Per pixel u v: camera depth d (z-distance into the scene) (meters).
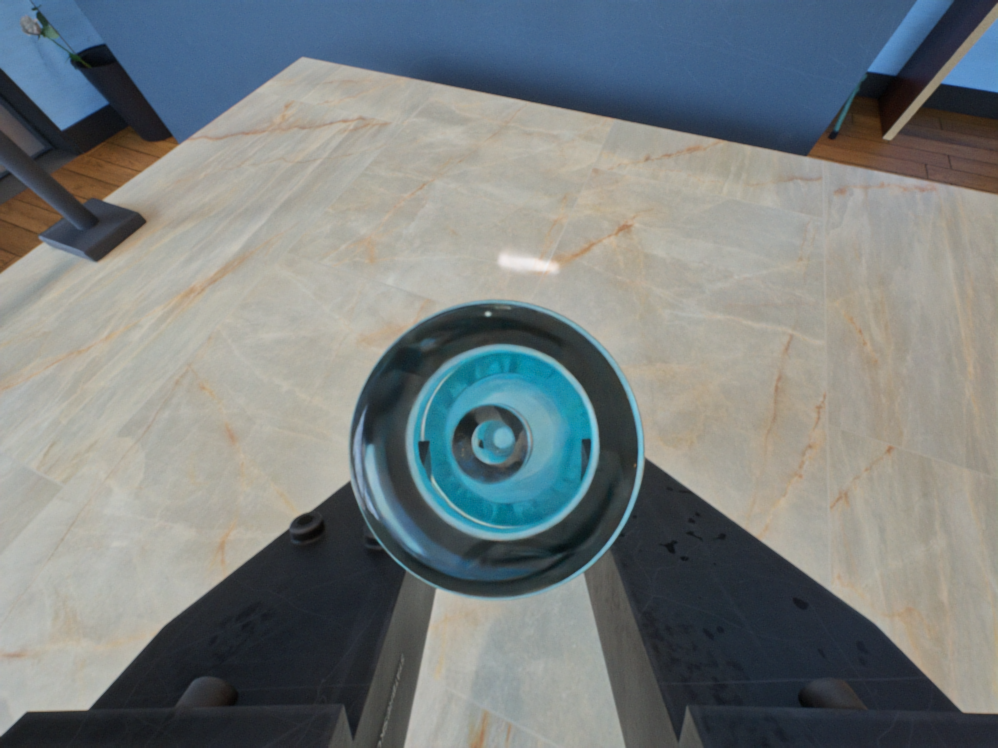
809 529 0.226
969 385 0.272
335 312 0.308
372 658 0.050
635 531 0.071
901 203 0.368
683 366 0.281
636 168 0.398
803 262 0.331
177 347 0.292
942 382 0.273
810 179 0.387
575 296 0.314
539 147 0.418
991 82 1.735
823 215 0.360
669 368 0.280
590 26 0.487
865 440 0.252
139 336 0.298
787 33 0.425
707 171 0.395
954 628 0.201
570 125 0.439
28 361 0.287
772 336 0.293
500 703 0.188
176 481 0.242
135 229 0.355
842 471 0.242
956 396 0.267
